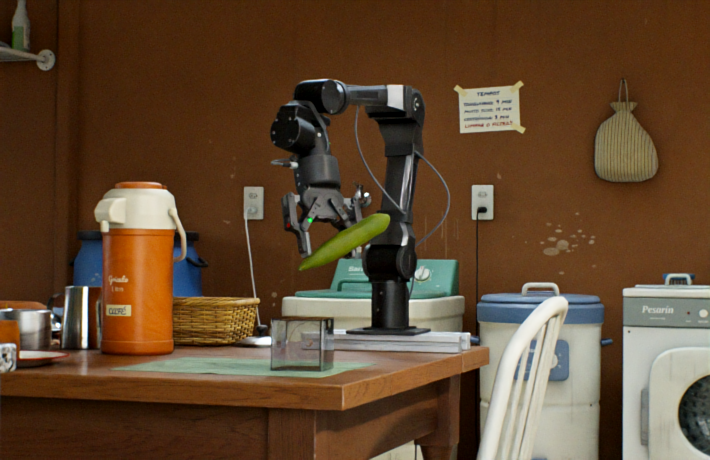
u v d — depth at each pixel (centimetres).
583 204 482.7
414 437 248.1
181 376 200.2
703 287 417.8
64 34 542.9
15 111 552.3
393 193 260.7
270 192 518.4
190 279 494.8
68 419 208.1
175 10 531.8
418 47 502.0
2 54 539.5
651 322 415.8
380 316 256.8
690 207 471.6
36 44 550.0
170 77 531.9
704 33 471.2
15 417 210.9
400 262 255.1
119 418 205.5
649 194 475.8
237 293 521.7
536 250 487.4
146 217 239.2
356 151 508.4
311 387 190.7
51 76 547.7
